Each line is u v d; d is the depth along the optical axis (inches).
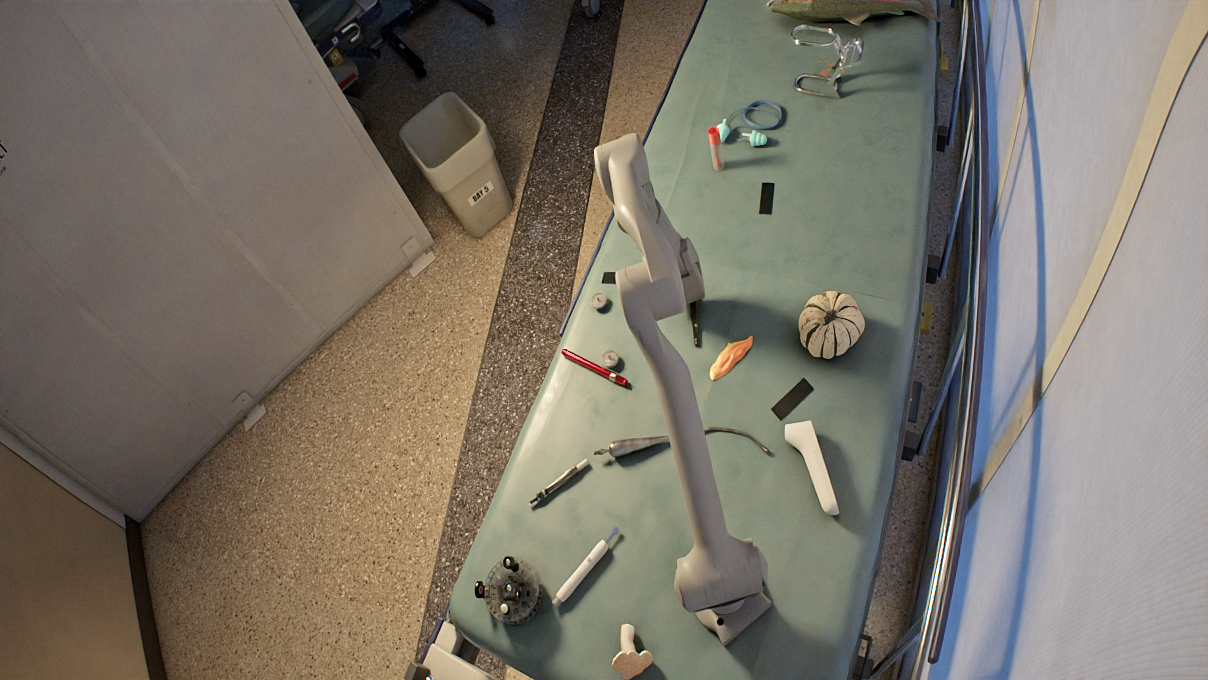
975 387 25.99
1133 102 16.02
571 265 89.54
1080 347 21.09
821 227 45.02
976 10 38.77
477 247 97.23
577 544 38.26
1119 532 13.69
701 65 58.76
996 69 51.94
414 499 77.11
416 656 66.09
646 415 41.54
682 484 29.92
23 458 65.99
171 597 79.52
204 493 88.21
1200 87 11.16
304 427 88.87
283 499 83.08
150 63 60.25
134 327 74.59
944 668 32.79
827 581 32.63
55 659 52.88
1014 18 41.87
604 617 35.38
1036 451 25.24
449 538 72.91
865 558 32.78
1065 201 25.76
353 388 89.88
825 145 49.02
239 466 88.84
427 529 74.36
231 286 82.09
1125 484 14.05
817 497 35.25
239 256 80.71
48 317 64.30
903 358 38.21
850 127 49.22
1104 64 19.31
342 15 111.30
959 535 23.02
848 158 47.61
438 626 43.33
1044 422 24.80
